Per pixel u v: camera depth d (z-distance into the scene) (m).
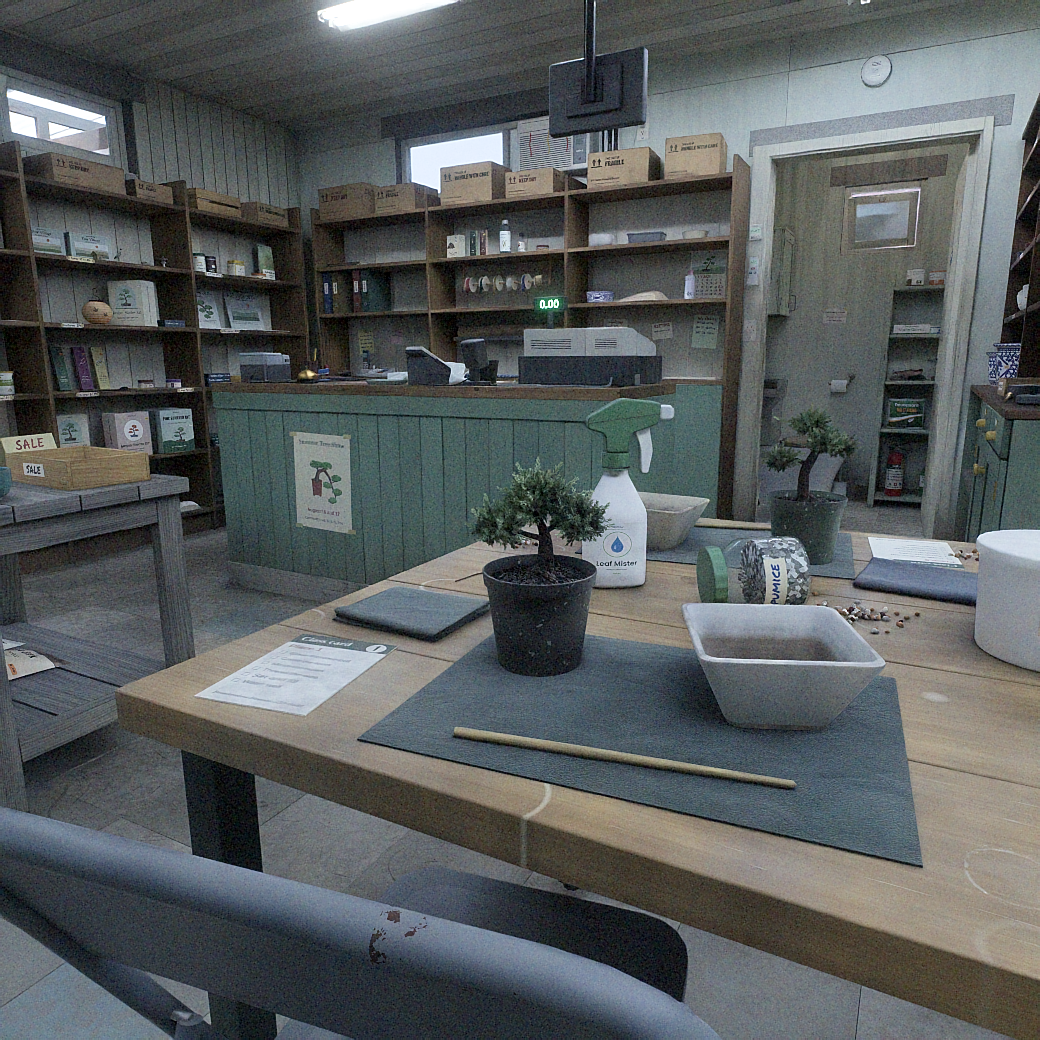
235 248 4.918
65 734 1.756
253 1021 0.710
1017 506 1.987
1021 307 3.232
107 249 4.064
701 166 3.822
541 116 4.548
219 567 3.771
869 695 0.599
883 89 3.649
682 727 0.548
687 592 0.873
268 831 1.658
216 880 0.310
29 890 0.420
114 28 3.663
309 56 4.013
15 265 3.588
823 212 5.200
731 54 3.931
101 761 1.950
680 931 1.363
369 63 4.112
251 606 3.170
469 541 2.818
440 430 2.786
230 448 3.325
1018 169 3.463
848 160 5.071
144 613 3.089
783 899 0.380
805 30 3.725
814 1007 1.202
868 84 3.655
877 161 4.994
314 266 5.061
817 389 5.431
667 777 0.483
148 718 0.607
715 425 3.983
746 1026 1.168
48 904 0.431
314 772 0.526
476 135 4.794
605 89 2.511
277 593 3.345
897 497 5.114
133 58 4.028
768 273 4.134
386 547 3.013
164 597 1.966
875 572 0.923
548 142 4.415
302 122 5.129
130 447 4.093
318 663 0.671
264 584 3.372
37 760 1.957
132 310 4.086
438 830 0.481
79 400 4.106
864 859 0.408
